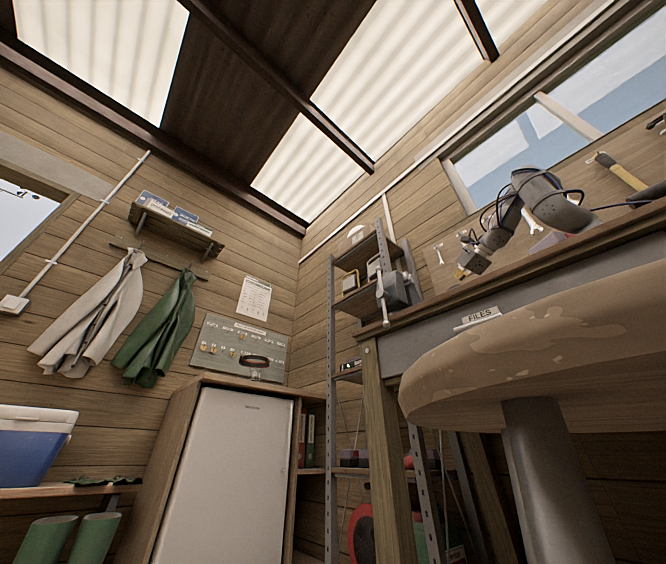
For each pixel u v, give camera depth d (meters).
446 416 0.159
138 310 1.699
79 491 1.010
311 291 2.500
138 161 2.213
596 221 0.711
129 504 1.284
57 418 1.082
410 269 1.559
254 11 1.763
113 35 1.913
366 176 2.569
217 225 2.464
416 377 0.130
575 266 0.468
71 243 1.623
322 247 2.698
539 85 1.469
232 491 1.131
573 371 0.076
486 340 0.094
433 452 0.976
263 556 1.099
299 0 1.736
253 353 2.085
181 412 1.271
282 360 2.236
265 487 1.223
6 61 1.807
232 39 1.704
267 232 2.891
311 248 2.905
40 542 0.775
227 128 2.430
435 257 1.472
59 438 1.064
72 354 1.296
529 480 0.093
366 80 2.105
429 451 0.985
